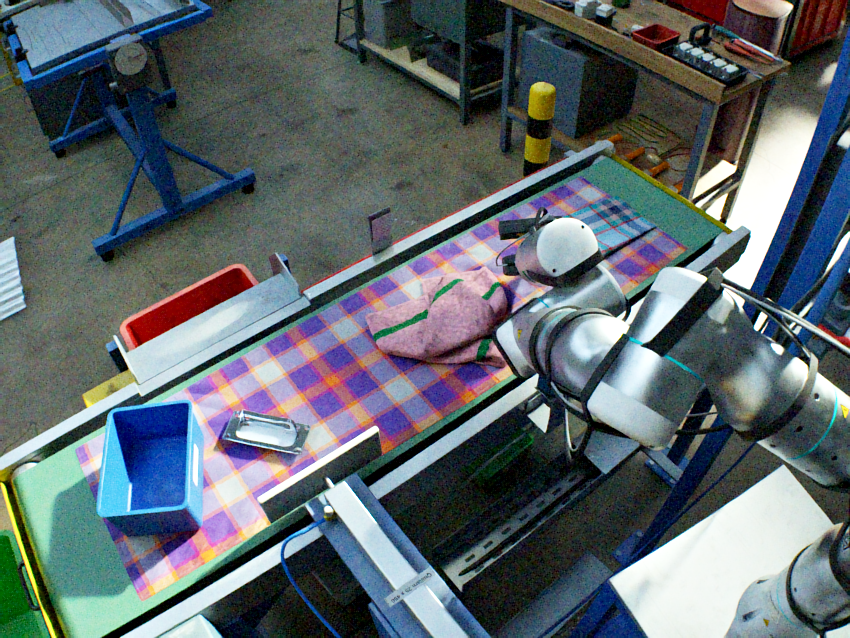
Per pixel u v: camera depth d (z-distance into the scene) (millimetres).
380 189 2899
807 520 1025
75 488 1030
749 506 1057
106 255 2606
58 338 2333
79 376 2203
